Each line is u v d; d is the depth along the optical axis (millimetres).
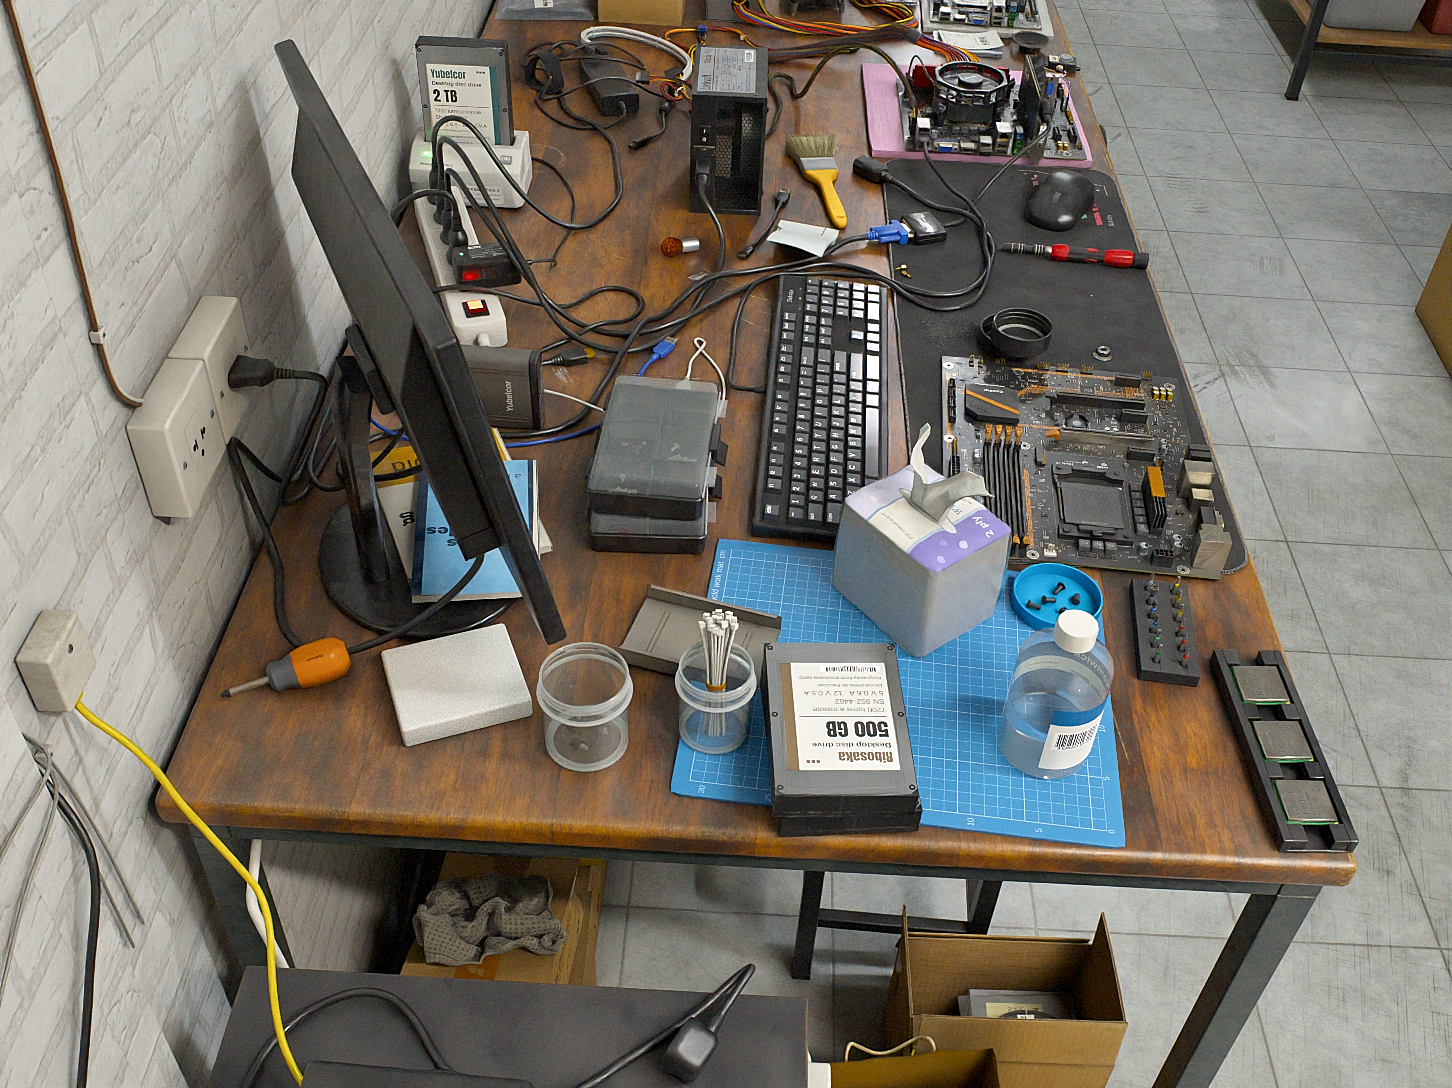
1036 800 1039
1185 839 1021
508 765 1049
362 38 1488
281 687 1080
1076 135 1813
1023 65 2037
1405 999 1980
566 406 1382
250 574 1194
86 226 891
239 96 1143
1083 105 1943
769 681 1048
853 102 1921
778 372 1402
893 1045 1824
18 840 727
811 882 1812
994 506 1284
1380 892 2114
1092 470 1312
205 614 1133
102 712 953
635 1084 992
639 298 1524
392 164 1643
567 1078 994
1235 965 1133
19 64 797
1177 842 1019
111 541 953
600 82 1868
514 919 1519
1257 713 1096
